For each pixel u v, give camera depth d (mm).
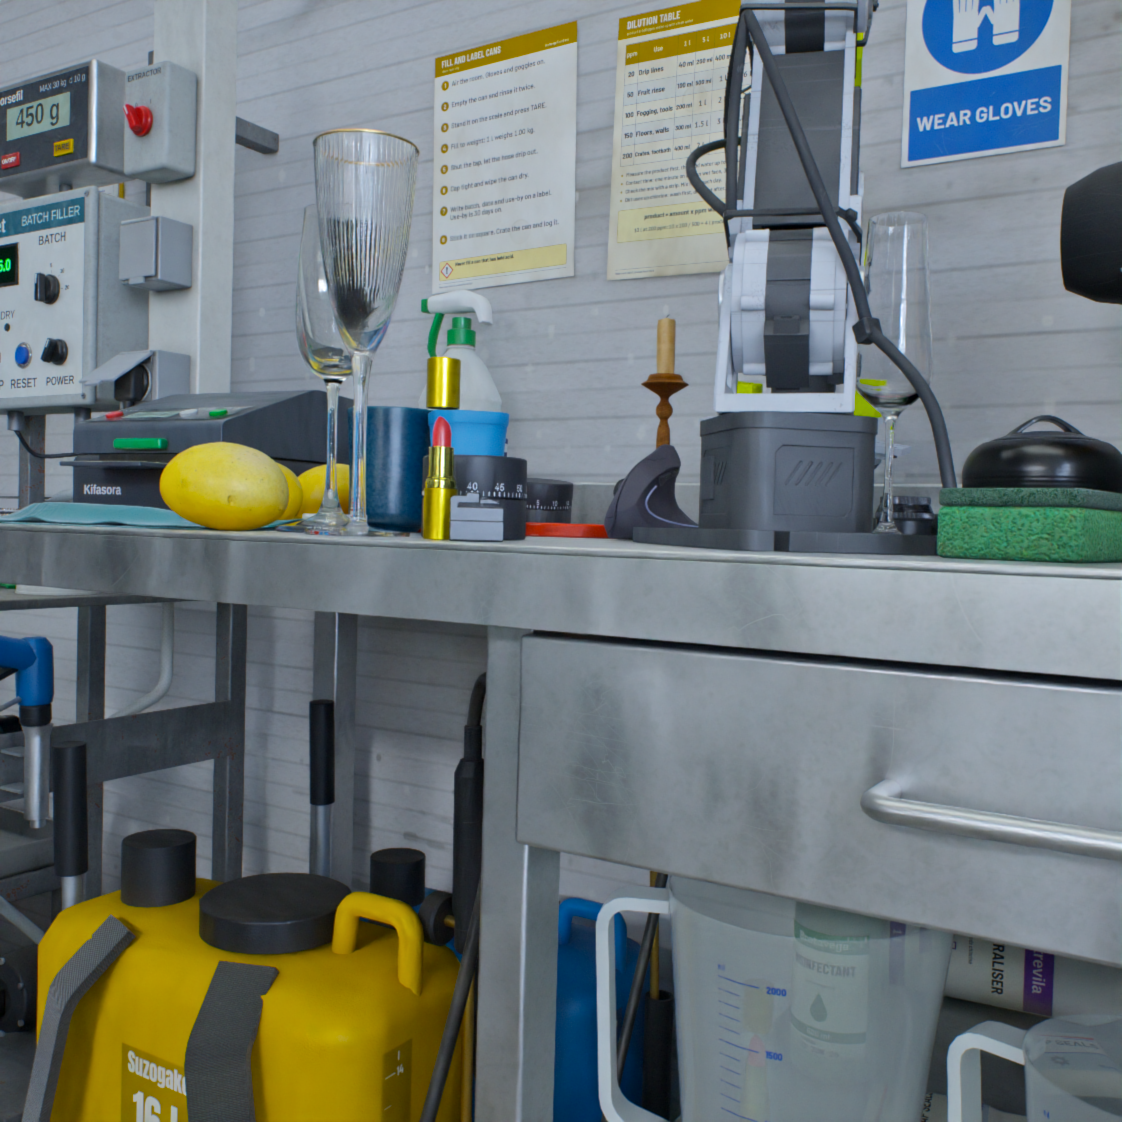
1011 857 432
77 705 1662
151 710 1711
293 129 1543
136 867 919
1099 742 415
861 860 463
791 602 465
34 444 1542
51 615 1840
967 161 1077
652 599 499
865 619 449
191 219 1293
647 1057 1080
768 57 655
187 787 1670
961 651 429
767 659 484
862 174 931
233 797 1504
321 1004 762
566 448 1317
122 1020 843
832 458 615
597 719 528
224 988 785
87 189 1305
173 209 1309
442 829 1420
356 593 590
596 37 1290
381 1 1458
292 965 808
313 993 772
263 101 1573
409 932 797
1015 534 487
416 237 1432
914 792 451
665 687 509
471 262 1384
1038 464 789
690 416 1233
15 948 1902
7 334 1390
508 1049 579
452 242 1399
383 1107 763
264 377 1577
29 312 1365
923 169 1099
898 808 419
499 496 670
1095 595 405
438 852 1423
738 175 695
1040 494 480
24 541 743
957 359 1084
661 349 953
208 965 819
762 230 638
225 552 642
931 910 448
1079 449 788
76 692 1663
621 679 521
